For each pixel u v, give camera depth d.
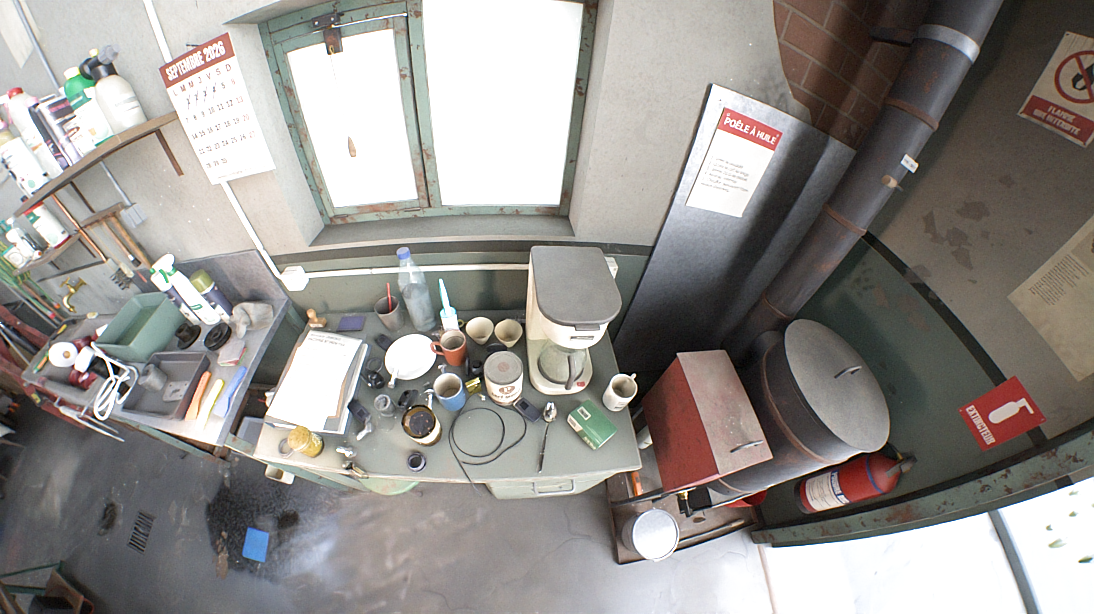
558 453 0.653
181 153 0.383
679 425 0.665
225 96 0.308
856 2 0.214
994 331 0.251
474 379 0.713
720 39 0.360
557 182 0.757
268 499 0.996
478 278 0.847
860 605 0.629
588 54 0.483
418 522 1.077
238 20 0.250
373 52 0.436
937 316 0.423
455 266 0.787
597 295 0.570
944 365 0.395
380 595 0.832
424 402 0.717
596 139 0.550
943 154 0.327
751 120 0.473
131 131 0.215
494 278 0.851
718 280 0.892
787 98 0.427
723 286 0.918
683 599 0.863
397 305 0.861
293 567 0.821
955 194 0.322
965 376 0.327
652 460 1.051
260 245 0.636
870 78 0.327
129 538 0.569
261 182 0.511
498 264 0.799
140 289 0.655
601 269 0.627
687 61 0.405
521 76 0.531
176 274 0.541
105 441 0.827
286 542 0.887
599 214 0.702
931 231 0.419
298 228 0.635
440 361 0.806
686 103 0.475
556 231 0.765
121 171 0.334
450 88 0.538
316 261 0.729
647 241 0.774
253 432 1.204
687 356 0.687
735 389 0.623
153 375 0.485
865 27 0.245
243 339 0.683
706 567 0.951
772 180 0.590
